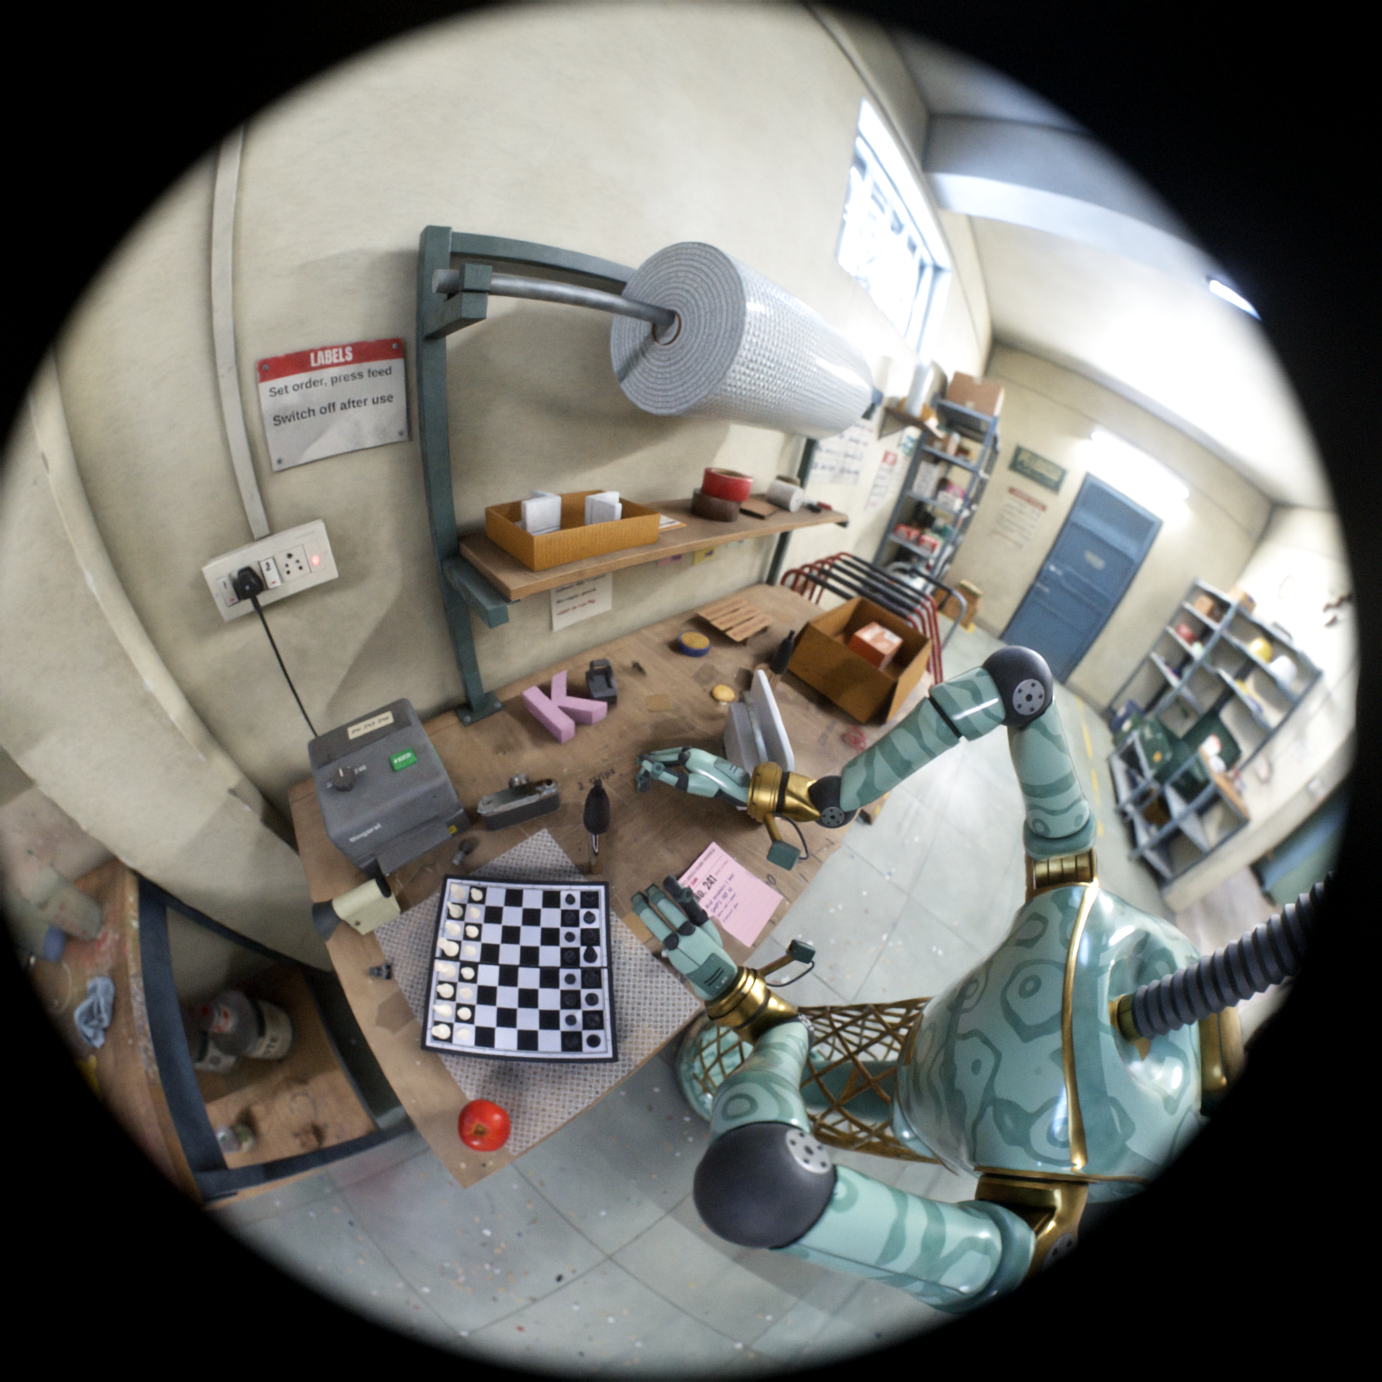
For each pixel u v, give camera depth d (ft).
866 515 6.359
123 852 0.780
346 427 1.178
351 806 1.327
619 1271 1.036
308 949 2.172
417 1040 1.058
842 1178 0.284
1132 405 4.800
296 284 0.640
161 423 0.550
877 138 1.296
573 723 2.393
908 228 2.701
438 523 1.638
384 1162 1.422
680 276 1.188
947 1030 0.687
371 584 1.700
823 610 4.383
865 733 2.859
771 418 1.852
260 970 2.055
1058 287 3.012
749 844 2.051
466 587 1.575
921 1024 0.860
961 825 5.285
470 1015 1.147
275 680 1.506
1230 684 3.550
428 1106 0.858
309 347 0.856
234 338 0.600
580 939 1.488
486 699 2.590
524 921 1.505
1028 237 2.279
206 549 0.962
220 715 1.306
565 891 1.646
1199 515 4.324
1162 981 0.280
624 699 2.800
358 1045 2.241
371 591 1.719
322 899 1.380
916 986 3.376
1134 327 2.341
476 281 0.750
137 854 0.859
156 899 1.013
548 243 1.165
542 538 1.539
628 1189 1.750
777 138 1.087
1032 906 0.759
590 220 1.169
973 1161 0.316
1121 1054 0.260
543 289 0.939
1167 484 4.916
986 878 4.515
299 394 0.942
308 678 1.658
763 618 3.762
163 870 1.013
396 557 1.728
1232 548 3.621
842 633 4.003
